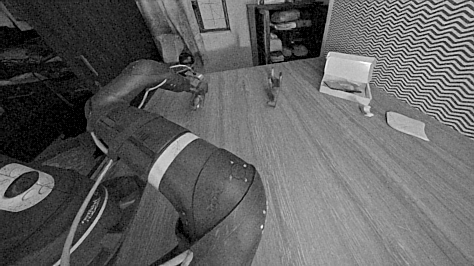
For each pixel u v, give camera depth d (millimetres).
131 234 320
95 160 1084
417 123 538
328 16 1013
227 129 569
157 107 711
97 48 882
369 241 295
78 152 1092
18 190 204
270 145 498
